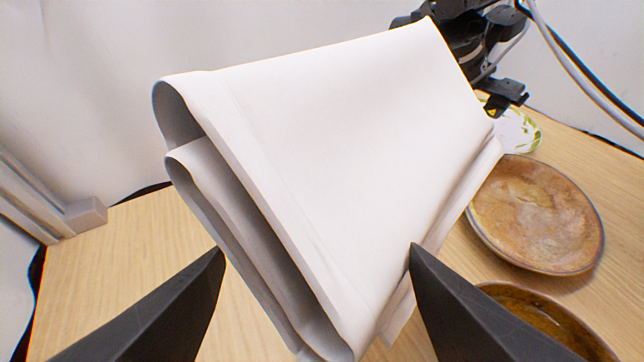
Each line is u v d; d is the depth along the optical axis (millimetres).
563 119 600
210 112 70
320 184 90
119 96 384
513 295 285
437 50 201
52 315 338
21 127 342
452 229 414
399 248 97
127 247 405
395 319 135
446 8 308
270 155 80
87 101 374
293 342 94
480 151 204
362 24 507
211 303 88
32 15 301
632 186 467
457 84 208
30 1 294
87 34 328
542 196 444
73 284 366
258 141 78
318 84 101
